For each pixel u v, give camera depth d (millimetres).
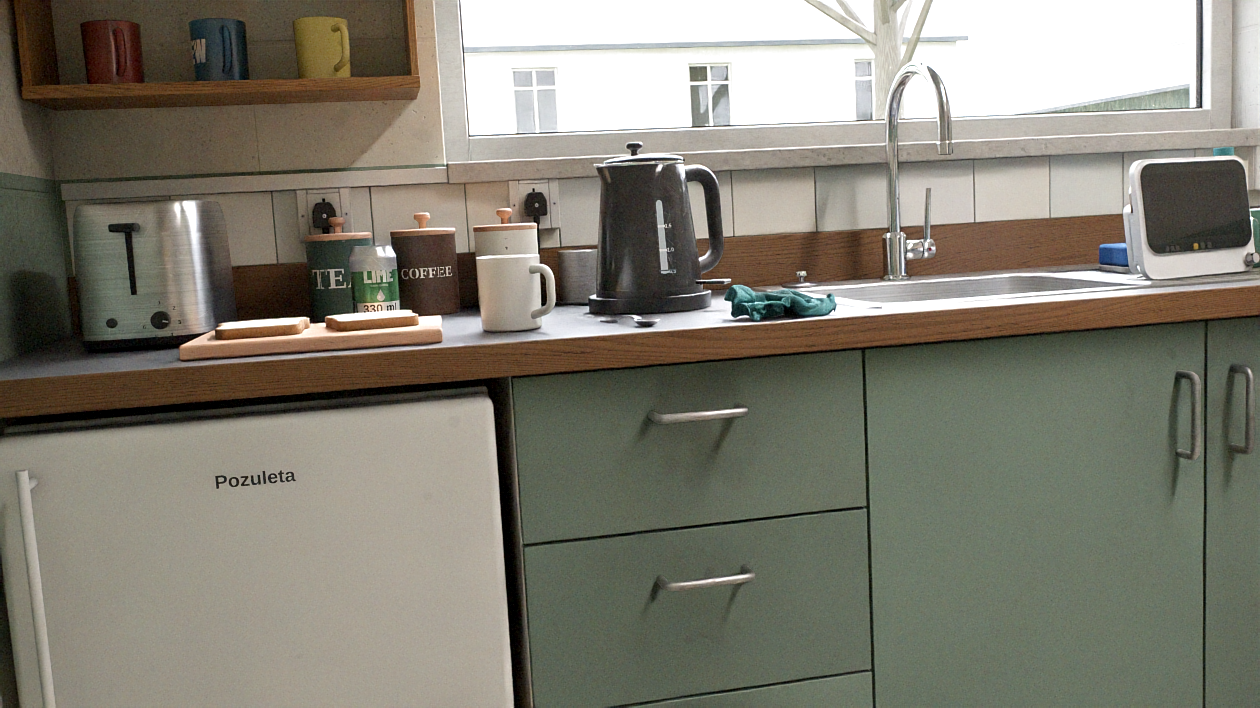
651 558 1449
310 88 1711
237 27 1730
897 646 1537
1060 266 2126
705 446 1449
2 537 1270
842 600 1512
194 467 1305
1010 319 1492
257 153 1867
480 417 1369
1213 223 1799
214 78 1720
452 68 2031
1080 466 1568
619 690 1458
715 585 1431
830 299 1494
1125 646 1613
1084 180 2185
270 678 1348
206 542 1316
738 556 1474
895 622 1532
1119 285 1756
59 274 1786
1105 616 1601
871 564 1516
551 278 1456
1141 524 1598
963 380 1517
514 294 1468
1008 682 1579
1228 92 2369
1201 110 2360
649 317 1578
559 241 1988
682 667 1474
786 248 2061
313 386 1312
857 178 2087
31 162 1685
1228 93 2369
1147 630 1618
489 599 1394
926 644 1546
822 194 2076
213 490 1312
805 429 1476
